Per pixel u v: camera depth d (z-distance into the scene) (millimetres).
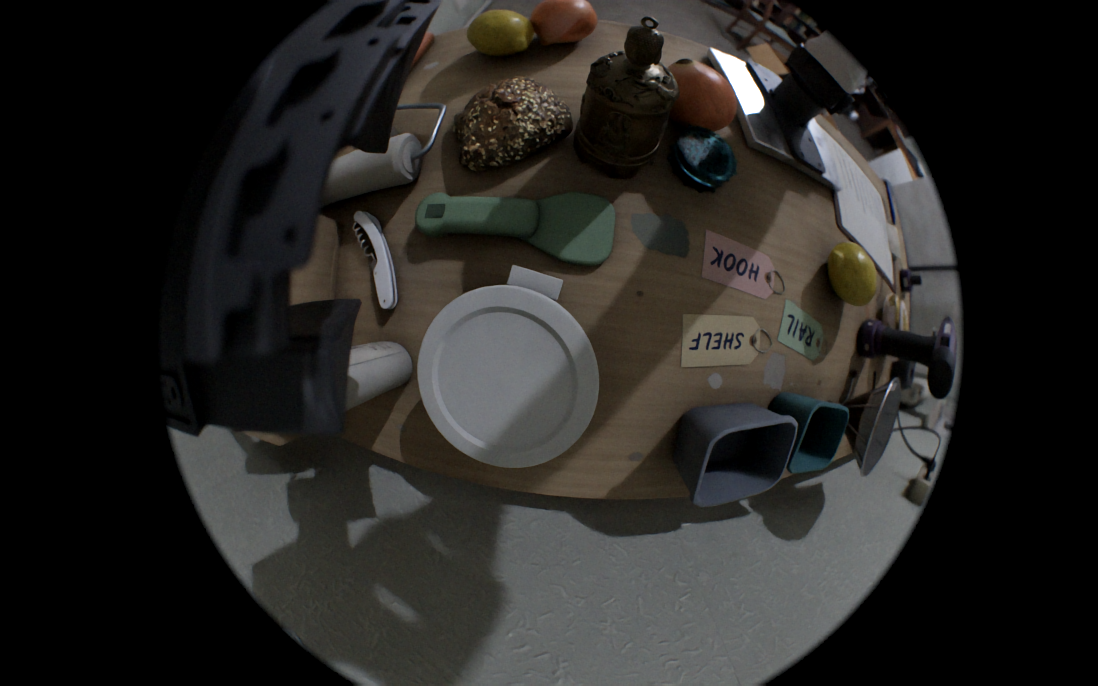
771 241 205
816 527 149
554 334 144
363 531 158
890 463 157
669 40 181
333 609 51
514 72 197
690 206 206
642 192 207
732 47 788
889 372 205
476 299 143
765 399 217
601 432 224
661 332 216
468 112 175
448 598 121
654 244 210
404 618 82
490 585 147
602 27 184
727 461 217
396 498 228
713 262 209
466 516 234
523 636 97
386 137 76
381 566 127
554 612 126
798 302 208
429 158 209
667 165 204
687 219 207
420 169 210
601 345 218
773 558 138
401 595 105
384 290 206
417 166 198
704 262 209
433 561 158
